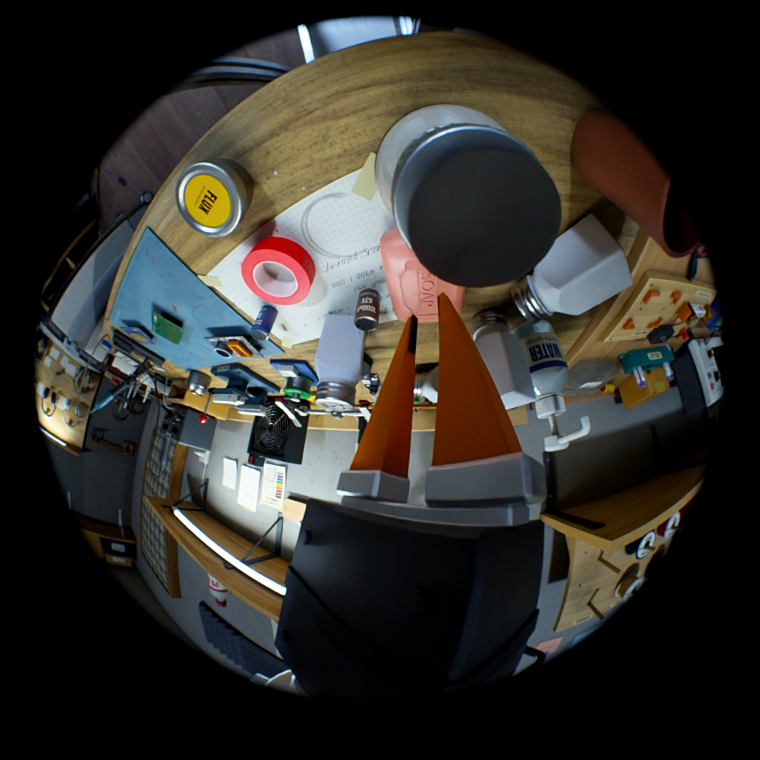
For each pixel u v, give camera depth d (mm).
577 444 372
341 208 122
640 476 241
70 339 232
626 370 226
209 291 188
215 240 136
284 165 92
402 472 82
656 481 174
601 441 345
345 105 61
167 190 82
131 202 466
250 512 542
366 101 60
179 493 658
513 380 147
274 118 63
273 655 204
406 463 85
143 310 209
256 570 323
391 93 55
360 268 169
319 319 234
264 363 352
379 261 162
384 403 104
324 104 60
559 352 175
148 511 593
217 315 227
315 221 130
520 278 158
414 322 135
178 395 569
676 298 86
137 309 205
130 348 295
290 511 498
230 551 368
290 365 329
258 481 588
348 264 166
